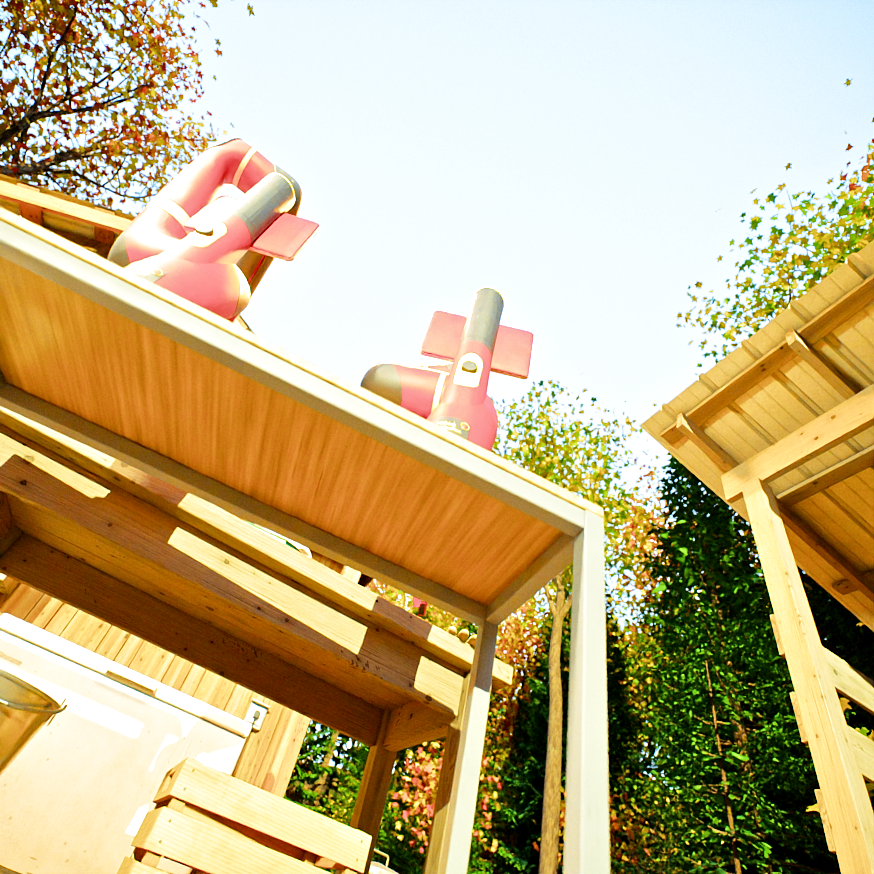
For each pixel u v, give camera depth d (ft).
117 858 6.327
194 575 3.115
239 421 2.394
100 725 6.899
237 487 2.783
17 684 2.789
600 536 2.137
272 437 2.412
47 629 8.913
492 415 3.075
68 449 3.007
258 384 2.192
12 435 3.002
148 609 4.230
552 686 27.289
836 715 5.031
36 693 2.858
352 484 2.501
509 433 32.191
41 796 6.271
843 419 6.409
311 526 2.834
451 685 3.602
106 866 6.242
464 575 2.804
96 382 2.470
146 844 2.609
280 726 9.964
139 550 3.030
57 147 32.810
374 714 4.719
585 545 2.078
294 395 2.040
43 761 6.441
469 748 2.449
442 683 3.576
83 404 2.623
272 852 2.868
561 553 2.296
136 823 6.578
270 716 9.922
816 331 6.466
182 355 2.189
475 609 2.915
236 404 2.317
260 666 4.440
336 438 2.300
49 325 2.275
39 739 6.527
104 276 1.957
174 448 2.684
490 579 2.766
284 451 2.461
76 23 26.479
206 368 2.206
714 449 7.724
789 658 5.565
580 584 1.987
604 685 1.725
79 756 6.634
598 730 1.621
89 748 6.723
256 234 3.370
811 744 4.994
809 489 7.736
